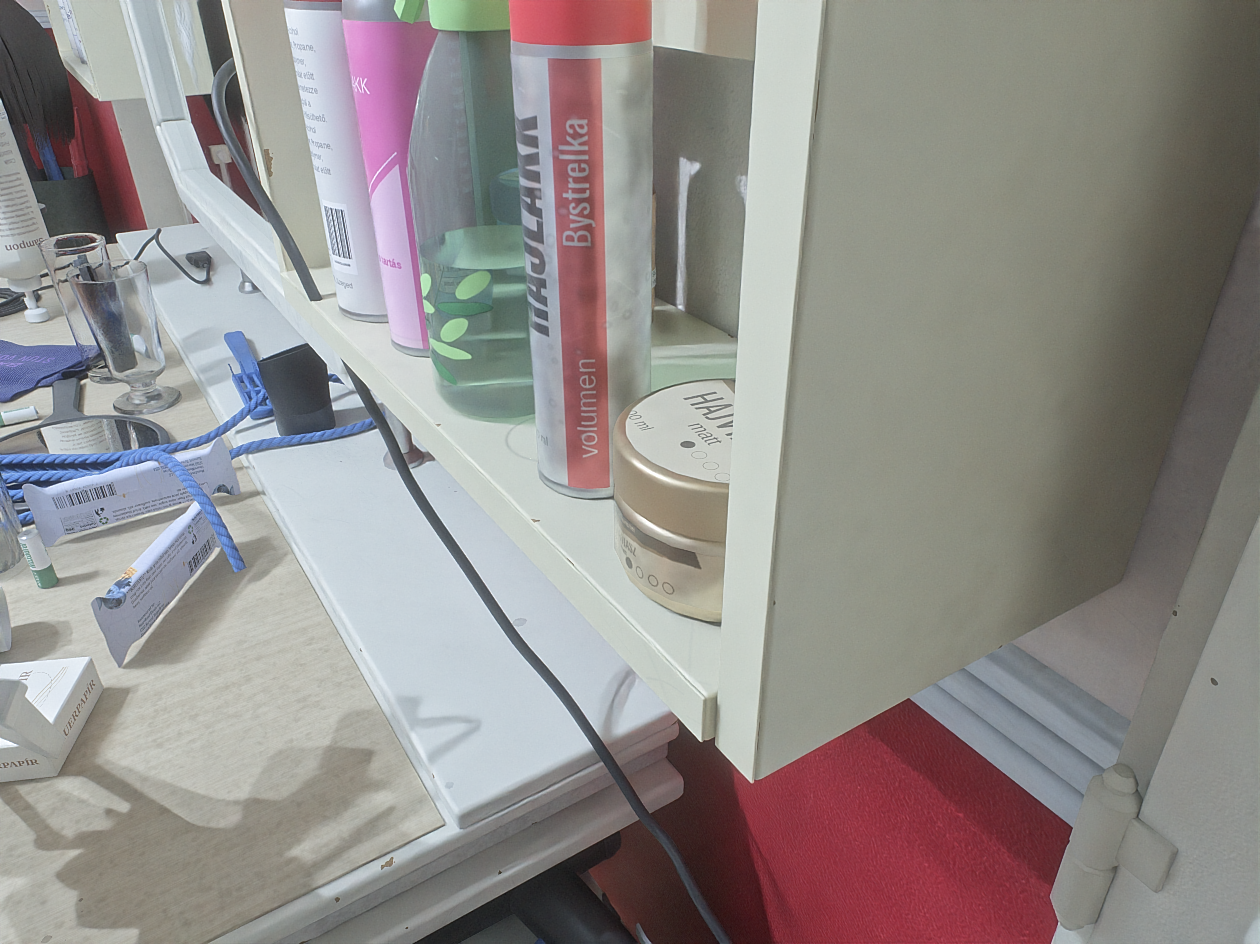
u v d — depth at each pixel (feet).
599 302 1.000
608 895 3.042
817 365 0.635
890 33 0.545
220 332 3.874
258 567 2.513
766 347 0.637
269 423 3.152
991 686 1.270
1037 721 1.236
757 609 0.741
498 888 1.870
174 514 2.747
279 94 1.760
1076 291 0.768
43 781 1.891
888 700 0.900
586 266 0.979
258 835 1.770
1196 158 0.778
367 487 2.784
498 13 1.096
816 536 0.720
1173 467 1.002
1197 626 0.897
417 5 1.226
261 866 1.712
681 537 0.880
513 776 1.825
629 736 1.934
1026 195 0.678
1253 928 0.874
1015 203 0.675
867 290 0.630
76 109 10.751
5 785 1.884
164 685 2.124
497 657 2.125
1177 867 0.926
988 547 0.876
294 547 2.605
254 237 3.179
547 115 0.910
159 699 2.085
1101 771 1.166
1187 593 0.896
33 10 10.848
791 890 1.983
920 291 0.661
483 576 2.393
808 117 0.544
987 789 1.385
